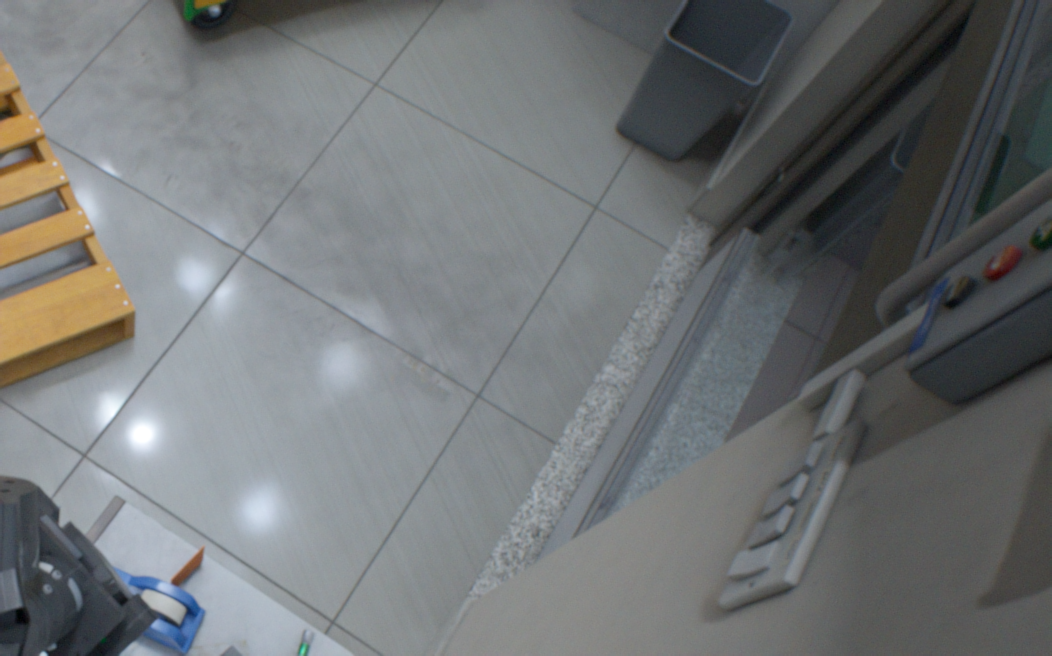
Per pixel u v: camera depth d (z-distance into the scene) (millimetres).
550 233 2073
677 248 2059
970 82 1119
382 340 1986
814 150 1682
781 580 667
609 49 2246
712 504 914
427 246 2060
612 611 998
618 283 2034
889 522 595
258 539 1848
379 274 2037
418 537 1850
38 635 604
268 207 2090
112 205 2091
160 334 1989
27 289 2023
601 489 1682
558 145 2150
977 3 1260
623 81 2214
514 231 2074
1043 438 492
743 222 1891
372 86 2200
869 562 591
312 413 1933
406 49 2238
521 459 1902
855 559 609
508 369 1966
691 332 1782
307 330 1993
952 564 508
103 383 1953
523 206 2096
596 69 2225
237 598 1074
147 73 2210
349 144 2147
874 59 1579
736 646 694
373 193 2104
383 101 2187
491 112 2179
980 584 475
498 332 1993
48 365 1945
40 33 2247
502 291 2025
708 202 2038
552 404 1941
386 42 2244
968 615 470
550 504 1867
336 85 2201
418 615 1801
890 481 624
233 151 2137
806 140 1754
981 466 534
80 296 1890
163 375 1960
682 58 1895
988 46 1126
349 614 1802
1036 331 517
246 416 1931
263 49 2235
